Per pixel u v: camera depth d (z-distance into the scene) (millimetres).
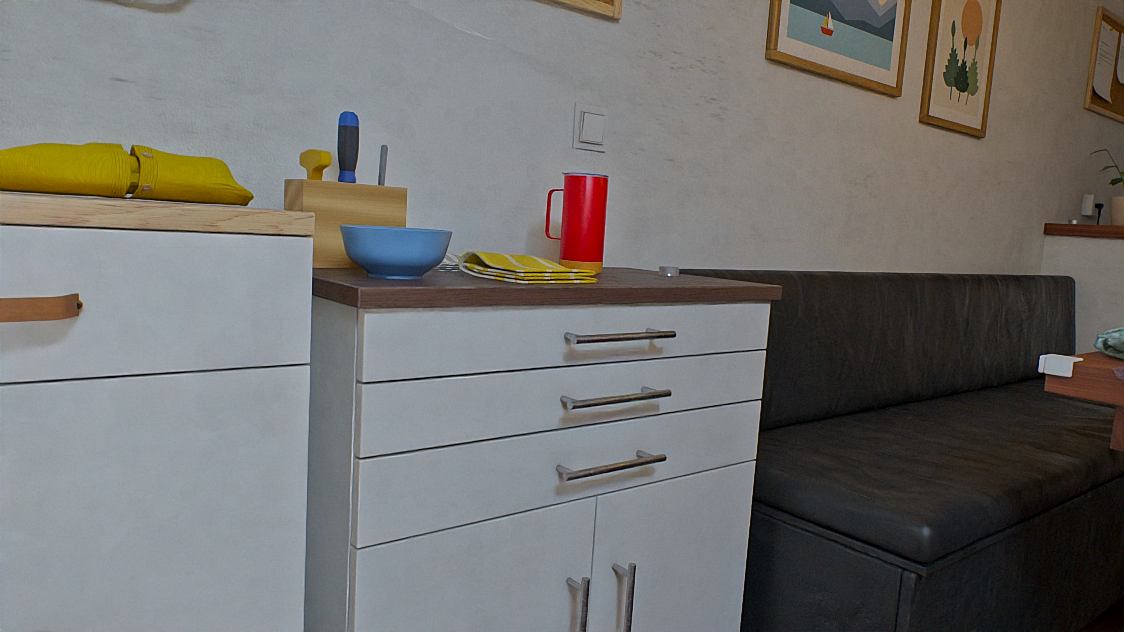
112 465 749
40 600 726
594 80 1587
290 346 842
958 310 2382
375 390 929
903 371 2169
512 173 1492
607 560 1214
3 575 705
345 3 1250
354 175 1177
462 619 1053
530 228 1535
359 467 930
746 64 1871
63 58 1027
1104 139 3396
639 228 1720
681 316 1248
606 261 1671
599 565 1204
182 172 863
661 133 1724
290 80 1212
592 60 1578
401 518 974
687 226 1815
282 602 874
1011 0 2684
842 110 2143
